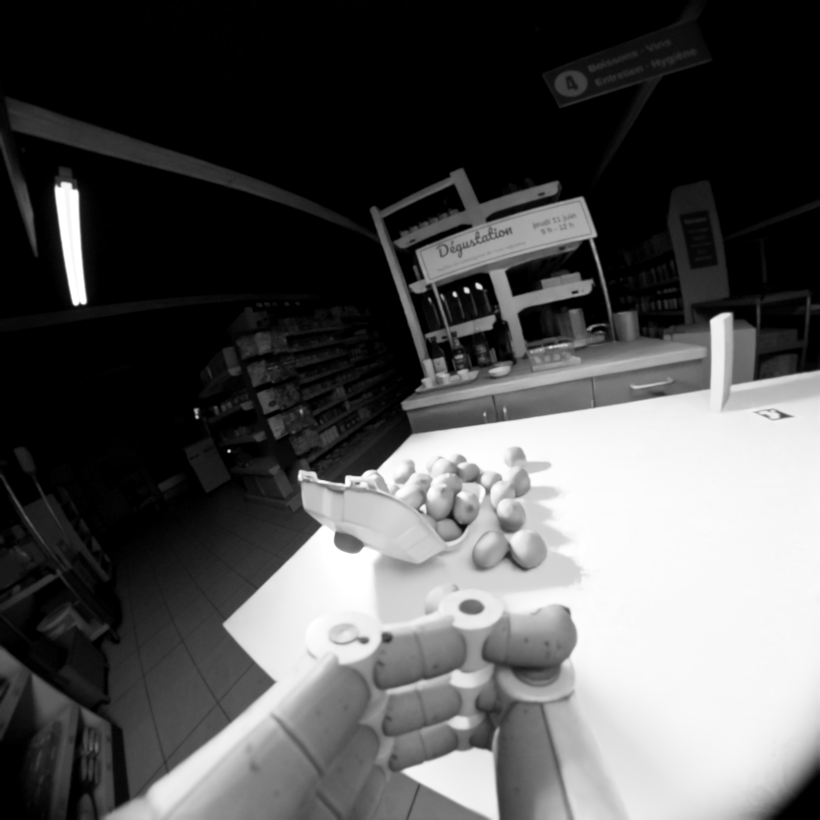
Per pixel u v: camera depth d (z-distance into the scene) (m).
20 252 0.556
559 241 0.847
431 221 1.177
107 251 1.070
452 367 1.509
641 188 2.017
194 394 4.929
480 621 0.057
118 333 2.208
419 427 0.990
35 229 0.536
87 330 1.695
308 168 1.409
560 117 1.069
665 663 0.085
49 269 0.801
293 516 2.102
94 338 1.915
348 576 0.326
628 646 0.112
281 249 2.582
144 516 3.129
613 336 0.837
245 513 2.396
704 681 0.060
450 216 1.091
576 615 0.164
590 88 0.522
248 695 0.579
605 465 0.352
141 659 0.672
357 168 1.589
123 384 3.761
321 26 0.414
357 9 0.372
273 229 2.096
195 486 3.391
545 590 0.208
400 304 8.476
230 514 2.457
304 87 0.703
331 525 0.297
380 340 4.089
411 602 0.256
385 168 1.677
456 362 1.214
